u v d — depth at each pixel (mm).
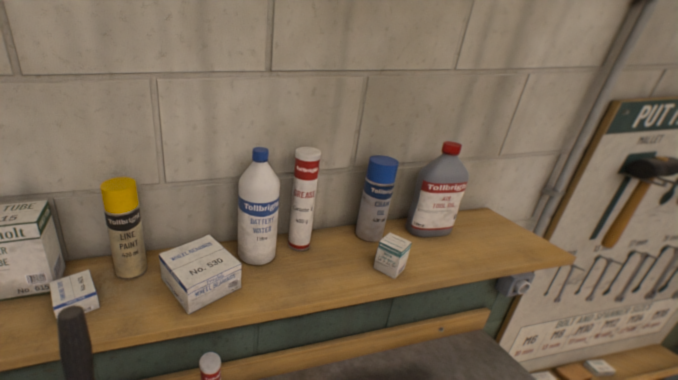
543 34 792
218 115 686
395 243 697
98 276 691
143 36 593
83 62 587
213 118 686
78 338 350
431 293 1110
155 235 767
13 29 543
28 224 579
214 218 786
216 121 691
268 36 648
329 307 651
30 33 551
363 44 697
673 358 1567
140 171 696
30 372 845
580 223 1104
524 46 794
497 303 1231
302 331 1032
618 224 1077
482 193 970
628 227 1176
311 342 1065
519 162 953
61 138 631
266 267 729
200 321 594
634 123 961
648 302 1443
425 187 789
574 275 1228
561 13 780
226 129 703
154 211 741
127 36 587
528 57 810
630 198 1047
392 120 792
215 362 836
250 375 1025
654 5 788
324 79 708
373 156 782
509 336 1305
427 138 839
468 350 1155
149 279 687
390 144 819
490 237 849
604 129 949
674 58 922
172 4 583
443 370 1086
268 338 1007
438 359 1121
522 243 829
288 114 722
